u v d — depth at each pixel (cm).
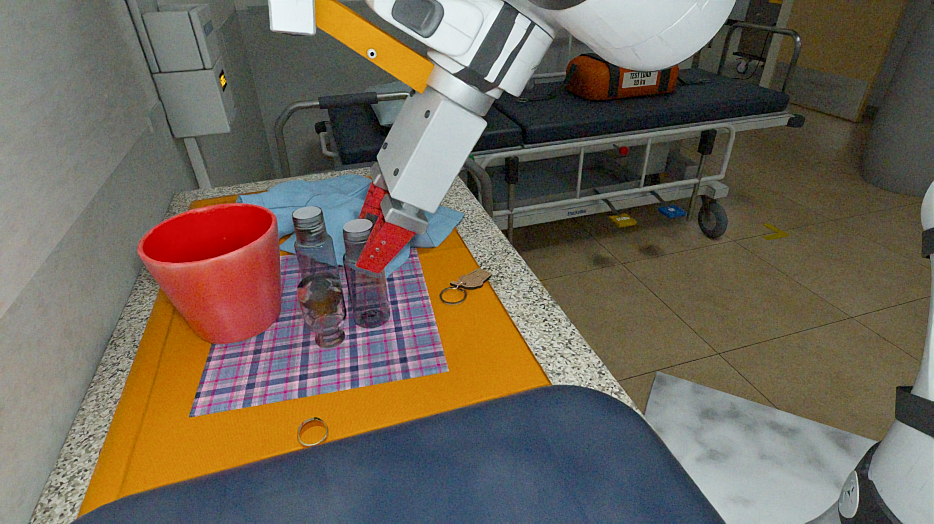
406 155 36.6
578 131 186.3
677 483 28.0
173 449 35.3
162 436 36.3
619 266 216.9
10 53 39.5
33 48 43.0
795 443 56.3
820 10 386.2
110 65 59.3
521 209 189.0
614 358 169.2
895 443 35.3
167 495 28.0
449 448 30.0
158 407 38.6
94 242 47.4
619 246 231.1
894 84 262.6
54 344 38.2
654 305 193.3
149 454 35.0
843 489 40.6
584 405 32.9
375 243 39.4
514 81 34.8
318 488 27.9
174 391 40.0
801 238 234.1
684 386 63.8
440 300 49.3
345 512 26.6
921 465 32.8
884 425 143.9
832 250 224.7
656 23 26.1
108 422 37.9
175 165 77.9
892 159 267.0
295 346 43.9
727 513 49.6
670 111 194.8
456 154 36.5
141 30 70.6
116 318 49.0
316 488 27.9
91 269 45.9
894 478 34.9
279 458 30.1
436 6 31.2
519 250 229.8
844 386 156.7
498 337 44.7
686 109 196.6
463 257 56.3
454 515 26.3
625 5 24.1
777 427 58.2
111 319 47.9
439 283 52.0
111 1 63.5
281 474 28.8
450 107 34.5
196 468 34.0
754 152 329.2
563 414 32.1
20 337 34.4
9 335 33.4
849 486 39.5
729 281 205.9
